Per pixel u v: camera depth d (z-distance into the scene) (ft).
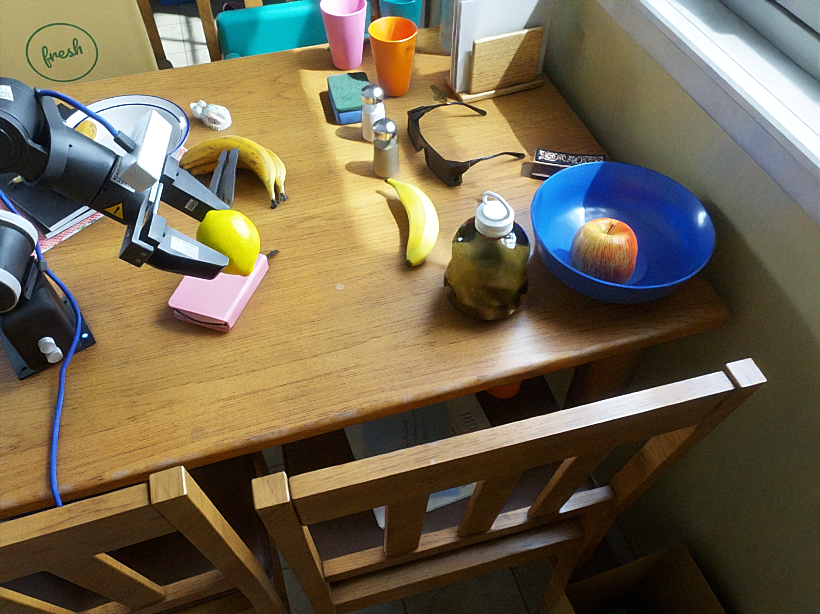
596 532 3.043
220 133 3.372
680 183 2.894
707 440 3.143
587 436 1.799
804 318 2.378
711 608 3.238
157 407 2.369
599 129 3.443
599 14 3.195
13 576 1.706
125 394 2.403
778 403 2.611
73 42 4.175
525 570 4.407
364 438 3.298
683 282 2.455
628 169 2.842
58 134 1.869
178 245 2.041
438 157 3.064
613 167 2.850
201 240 2.183
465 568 3.053
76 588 2.870
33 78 4.206
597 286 2.454
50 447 2.270
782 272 2.431
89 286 2.727
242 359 2.500
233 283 2.628
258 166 2.982
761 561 2.948
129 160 1.879
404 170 3.189
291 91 3.606
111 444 2.277
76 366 2.479
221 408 2.367
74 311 2.462
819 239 2.232
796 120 2.191
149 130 1.965
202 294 2.592
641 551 4.104
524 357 2.507
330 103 3.536
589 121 3.522
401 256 2.834
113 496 1.592
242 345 2.541
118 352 2.520
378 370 2.469
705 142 2.675
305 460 3.247
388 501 1.827
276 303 2.671
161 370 2.469
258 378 2.447
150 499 1.590
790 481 2.646
